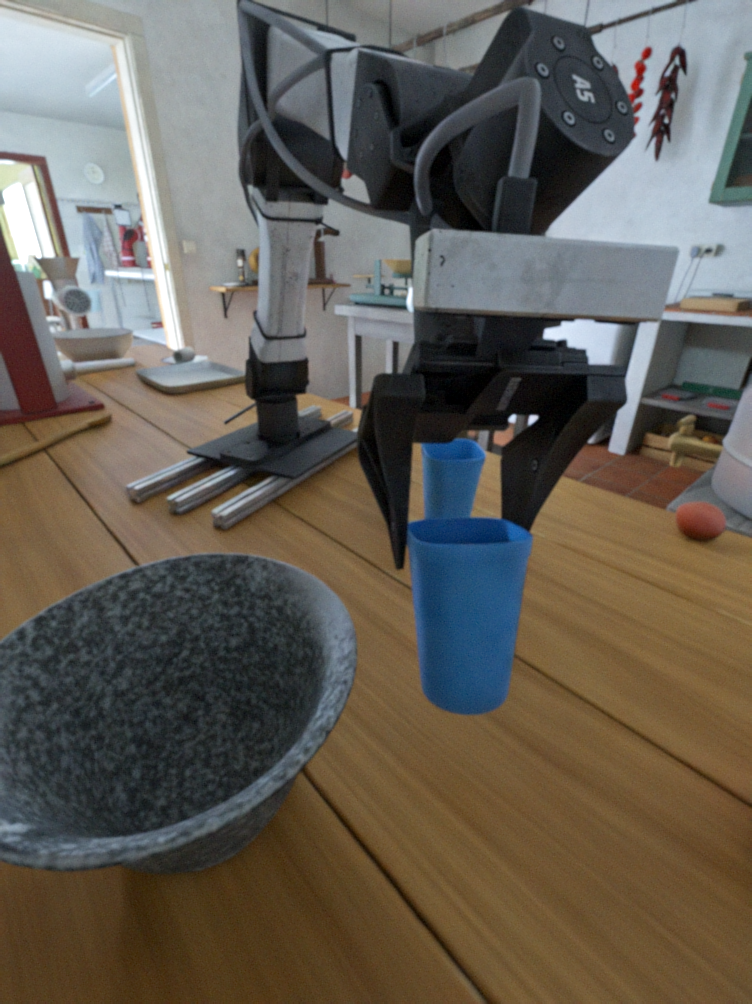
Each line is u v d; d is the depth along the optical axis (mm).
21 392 882
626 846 253
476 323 207
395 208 278
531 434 261
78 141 5729
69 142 5677
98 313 6465
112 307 6553
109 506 593
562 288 164
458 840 255
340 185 480
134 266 5205
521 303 164
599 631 400
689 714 327
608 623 408
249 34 376
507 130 190
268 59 383
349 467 710
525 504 261
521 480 268
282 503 604
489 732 313
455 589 234
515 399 233
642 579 469
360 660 369
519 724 319
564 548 514
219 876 239
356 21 3059
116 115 5348
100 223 6142
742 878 240
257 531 542
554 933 220
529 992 202
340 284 3400
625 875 241
